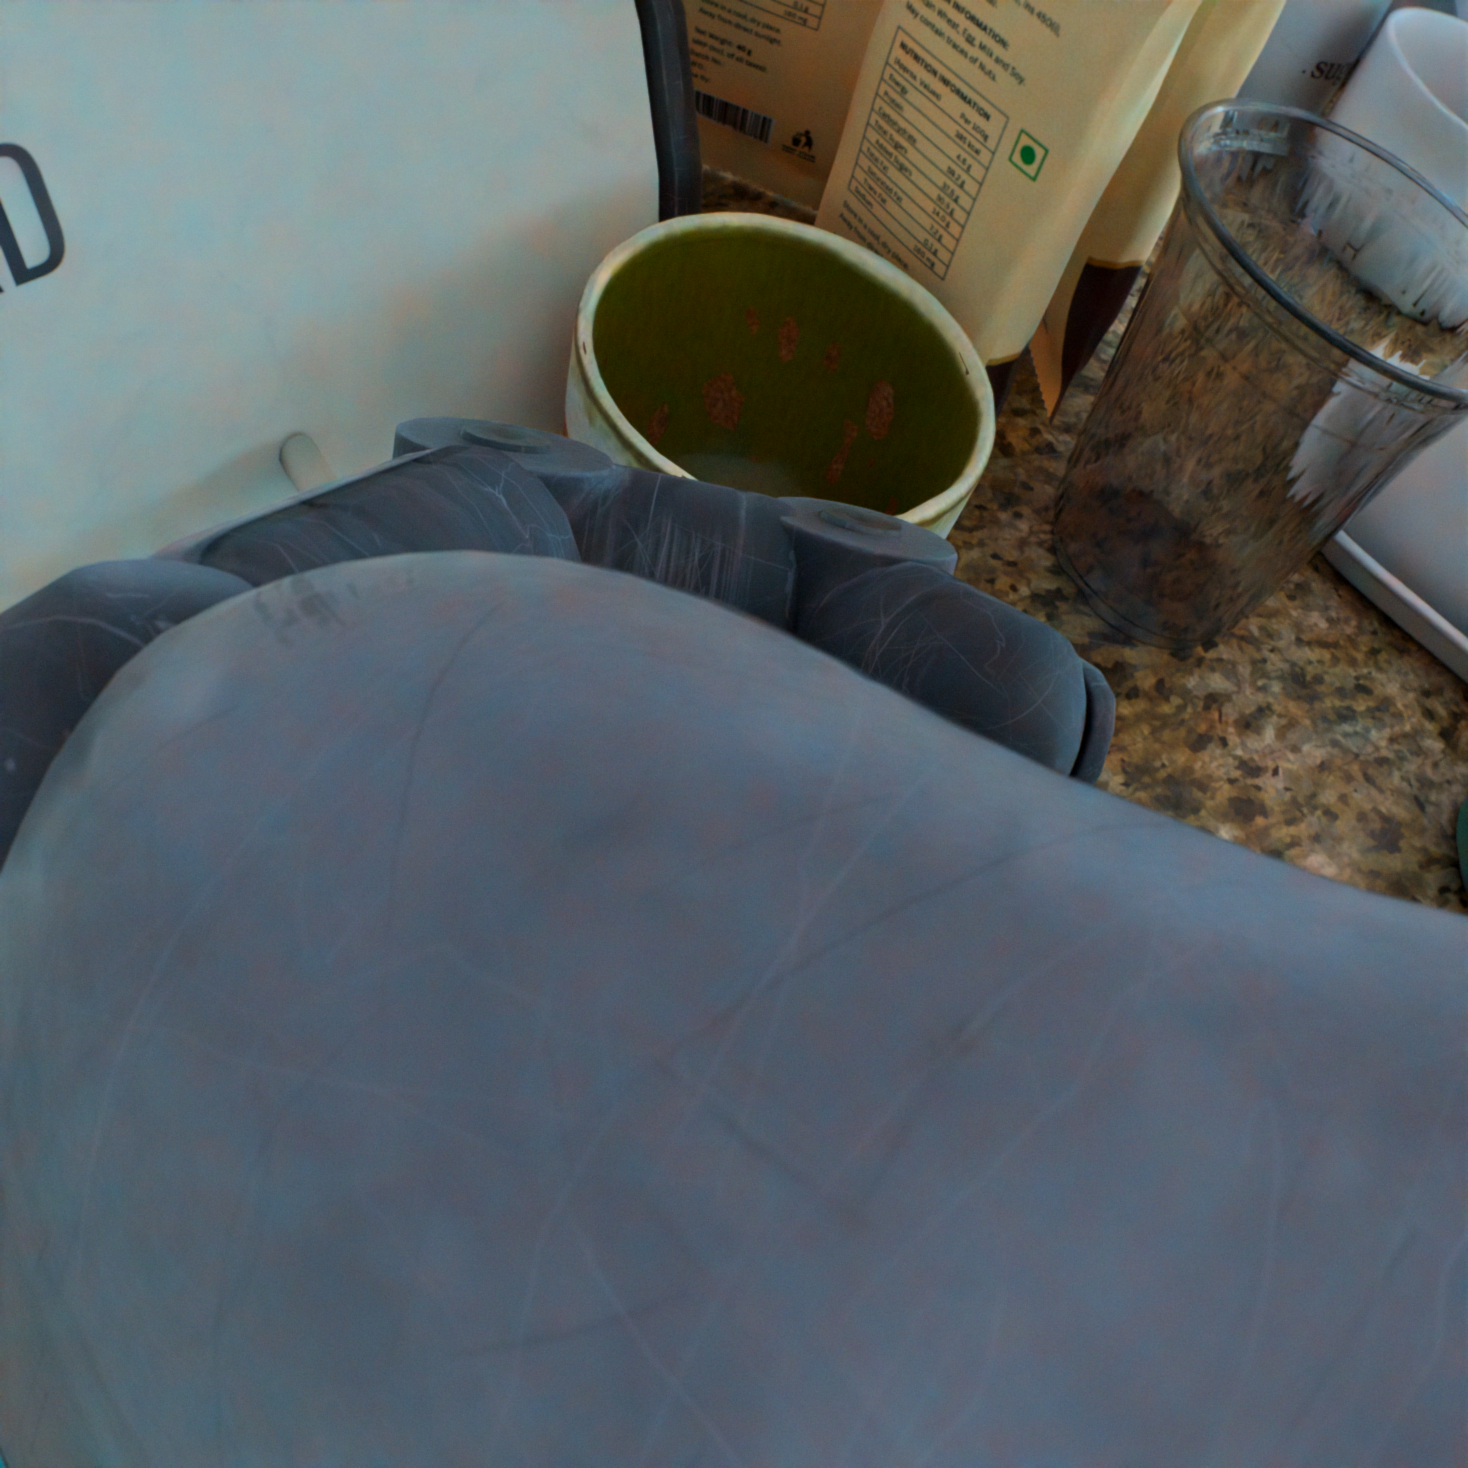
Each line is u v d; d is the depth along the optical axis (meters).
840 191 0.299
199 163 0.197
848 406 0.291
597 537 0.085
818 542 0.087
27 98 0.176
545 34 0.235
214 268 0.205
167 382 0.207
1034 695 0.077
